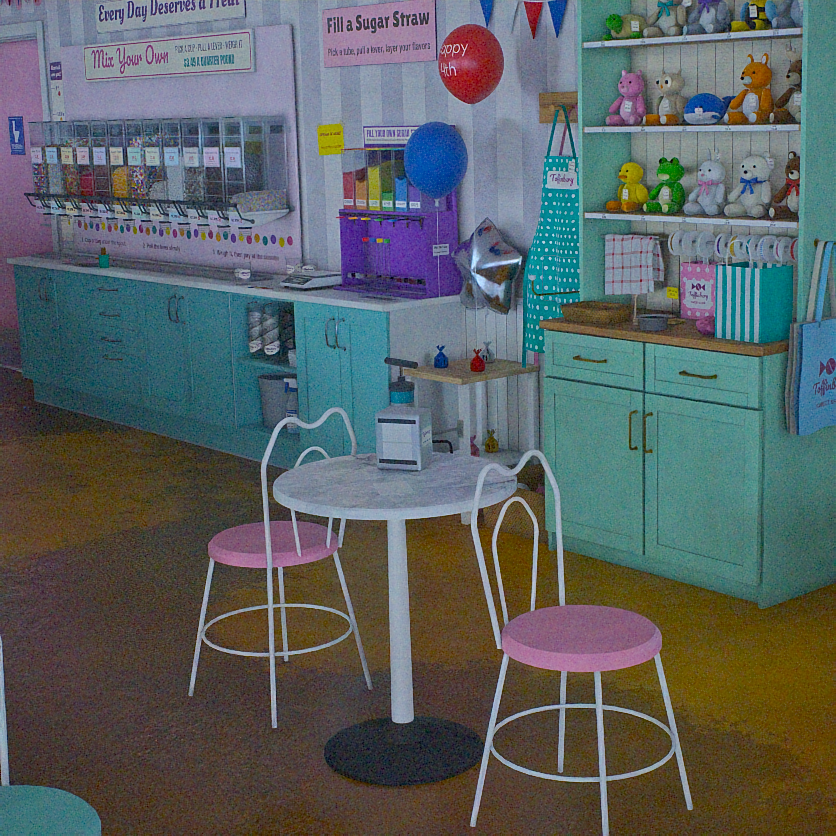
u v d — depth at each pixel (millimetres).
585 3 5566
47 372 8912
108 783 3925
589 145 5677
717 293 5107
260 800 3802
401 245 6886
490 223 6340
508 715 4284
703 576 5332
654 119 5505
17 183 9964
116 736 4220
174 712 4376
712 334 5193
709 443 5144
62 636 5043
